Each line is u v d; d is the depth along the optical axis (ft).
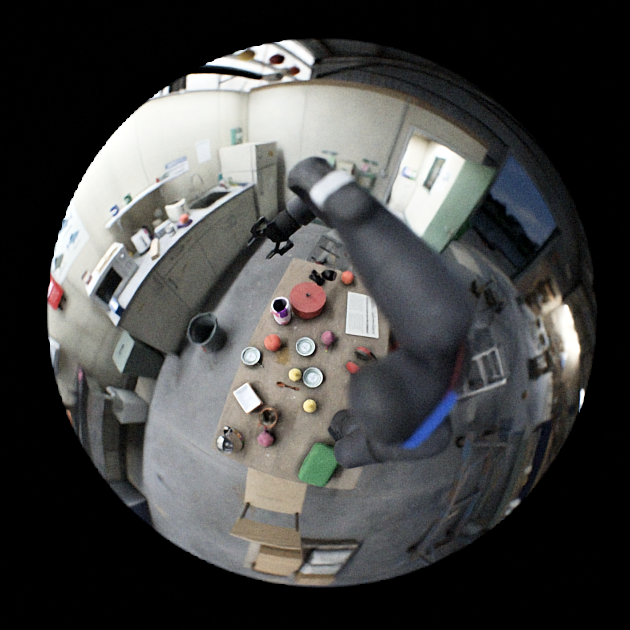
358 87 1.678
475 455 3.173
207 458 2.746
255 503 1.586
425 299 0.404
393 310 0.498
